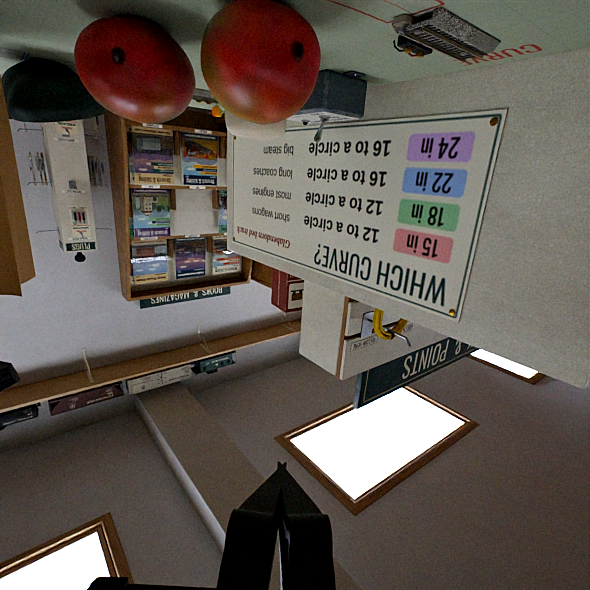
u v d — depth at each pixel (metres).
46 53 0.478
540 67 0.382
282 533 0.202
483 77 0.425
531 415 2.840
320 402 2.856
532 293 0.422
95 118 1.715
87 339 2.281
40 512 1.830
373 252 0.595
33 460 2.140
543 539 1.844
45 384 2.157
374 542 1.775
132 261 2.214
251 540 0.163
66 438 2.324
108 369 2.355
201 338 2.785
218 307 2.793
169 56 0.334
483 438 2.550
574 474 2.277
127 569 1.583
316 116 0.527
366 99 0.557
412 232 0.532
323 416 2.669
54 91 0.491
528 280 0.423
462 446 2.461
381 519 1.898
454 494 2.076
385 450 2.382
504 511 1.987
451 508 1.985
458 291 0.492
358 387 0.919
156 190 2.076
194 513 1.871
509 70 0.404
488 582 1.629
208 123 2.301
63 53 0.472
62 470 2.083
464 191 0.463
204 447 2.083
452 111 0.459
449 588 1.595
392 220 0.556
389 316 0.768
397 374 1.005
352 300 0.692
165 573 1.587
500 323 0.456
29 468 2.084
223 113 2.141
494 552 1.762
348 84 0.487
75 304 2.178
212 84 0.295
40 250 1.990
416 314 0.552
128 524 1.793
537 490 2.138
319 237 0.690
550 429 2.688
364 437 2.492
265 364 3.271
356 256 0.625
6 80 0.483
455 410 2.849
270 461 2.241
